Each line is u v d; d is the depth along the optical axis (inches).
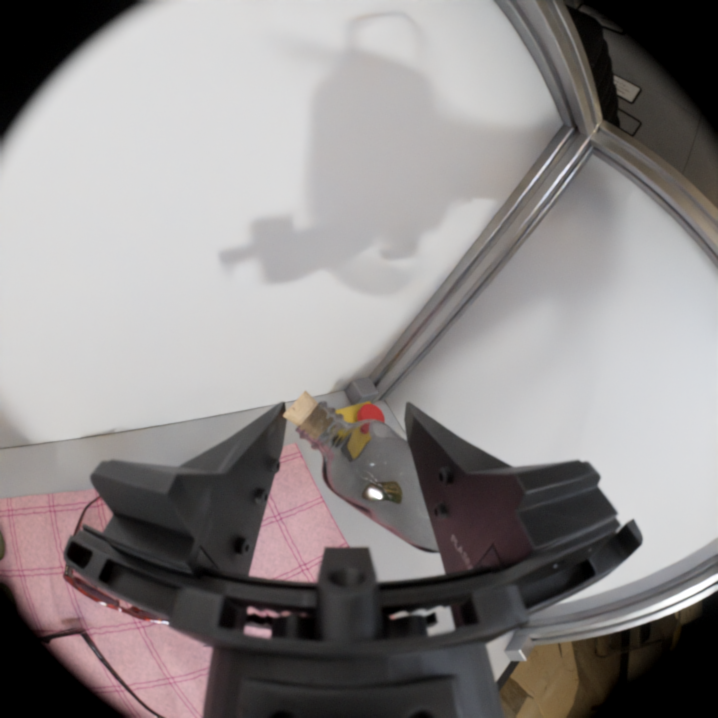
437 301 14.87
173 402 10.90
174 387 10.21
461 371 15.90
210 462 2.78
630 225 7.51
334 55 3.65
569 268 10.41
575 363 10.80
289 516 12.04
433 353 17.31
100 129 2.44
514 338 13.20
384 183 7.70
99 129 2.42
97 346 6.42
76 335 5.58
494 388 14.36
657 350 7.49
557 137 7.90
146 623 5.26
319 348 13.78
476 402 15.30
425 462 3.90
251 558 3.08
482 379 14.89
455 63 4.48
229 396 13.00
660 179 4.87
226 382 11.98
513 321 13.13
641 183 6.10
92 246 4.31
